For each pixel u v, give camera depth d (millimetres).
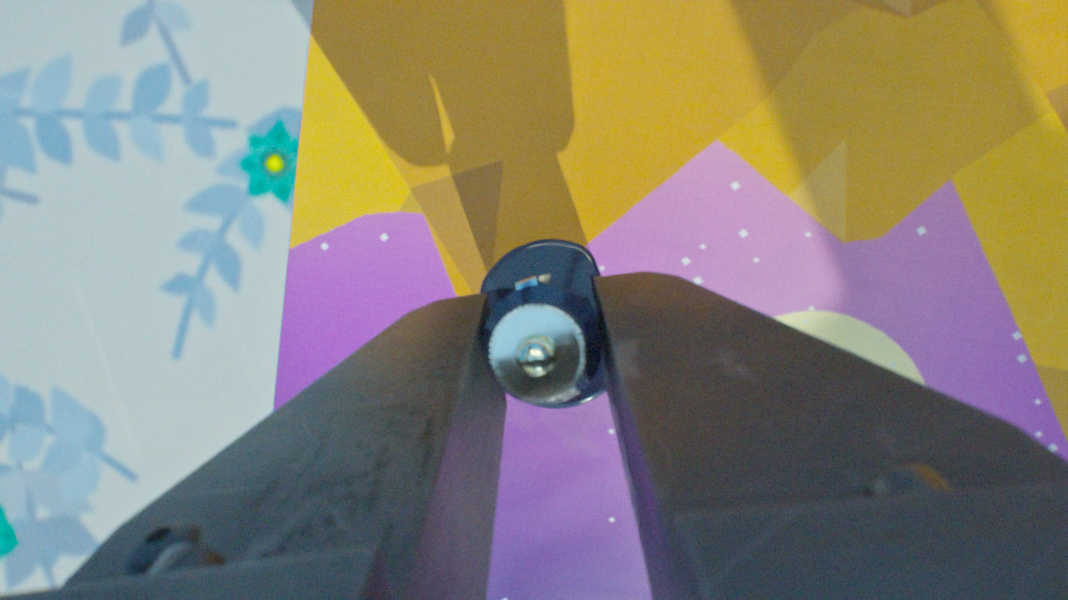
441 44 148
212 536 54
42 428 168
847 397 59
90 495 168
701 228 144
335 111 152
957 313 139
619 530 151
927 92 137
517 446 152
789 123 141
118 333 164
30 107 163
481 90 148
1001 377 139
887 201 139
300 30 153
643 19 143
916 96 137
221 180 158
